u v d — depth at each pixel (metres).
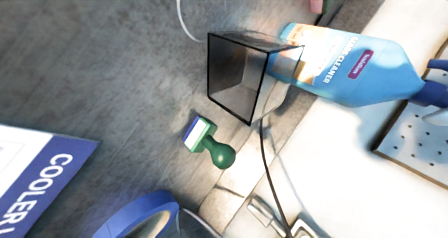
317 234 0.280
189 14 0.125
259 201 0.342
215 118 0.236
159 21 0.111
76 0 0.078
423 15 0.347
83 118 0.107
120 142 0.138
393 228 0.264
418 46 0.332
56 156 0.105
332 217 0.301
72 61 0.089
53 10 0.075
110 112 0.118
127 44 0.104
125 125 0.133
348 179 0.309
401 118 0.287
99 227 0.173
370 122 0.324
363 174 0.303
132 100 0.126
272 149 0.366
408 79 0.171
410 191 0.270
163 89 0.143
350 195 0.301
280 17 0.225
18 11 0.068
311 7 0.276
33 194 0.107
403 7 0.370
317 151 0.347
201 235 0.370
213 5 0.136
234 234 0.362
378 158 0.301
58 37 0.080
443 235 0.241
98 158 0.130
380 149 0.285
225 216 0.361
